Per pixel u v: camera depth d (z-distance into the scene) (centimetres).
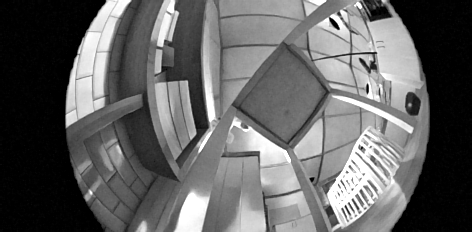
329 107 276.8
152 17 8.8
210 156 15.2
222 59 287.5
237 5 185.4
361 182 36.3
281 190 275.5
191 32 45.8
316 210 16.5
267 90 47.7
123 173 12.4
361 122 262.2
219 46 259.7
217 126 24.2
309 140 276.5
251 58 284.5
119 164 11.9
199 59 53.0
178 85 37.5
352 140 270.4
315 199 20.3
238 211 27.1
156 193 25.3
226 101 284.5
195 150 44.8
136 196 13.6
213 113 168.6
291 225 116.9
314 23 14.4
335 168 270.4
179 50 49.6
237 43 281.3
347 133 271.2
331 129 275.1
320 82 45.2
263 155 279.1
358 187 37.5
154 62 18.1
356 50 209.0
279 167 278.3
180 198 6.4
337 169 270.0
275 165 272.2
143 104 18.1
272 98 48.8
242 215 25.2
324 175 272.2
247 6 189.7
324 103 45.8
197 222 5.0
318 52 274.6
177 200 5.9
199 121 64.9
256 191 36.6
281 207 223.2
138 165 24.7
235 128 283.0
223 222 21.6
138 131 21.3
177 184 36.4
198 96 60.1
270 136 51.0
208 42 132.8
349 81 274.8
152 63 17.4
